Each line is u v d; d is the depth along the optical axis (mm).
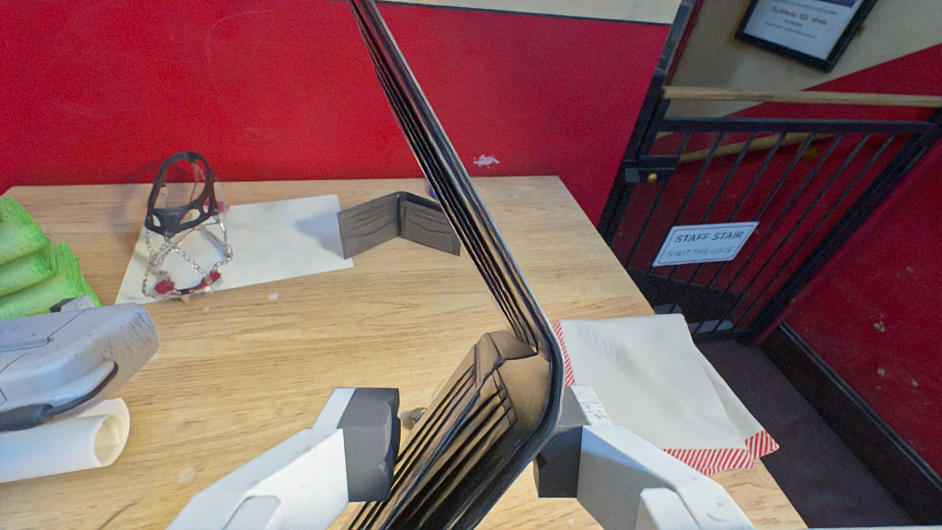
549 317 562
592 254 682
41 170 658
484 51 683
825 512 1237
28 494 344
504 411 97
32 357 200
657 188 2253
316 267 589
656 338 539
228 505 57
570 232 725
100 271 542
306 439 73
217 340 479
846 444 1415
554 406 71
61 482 353
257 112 670
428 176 133
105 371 210
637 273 2458
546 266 645
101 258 560
